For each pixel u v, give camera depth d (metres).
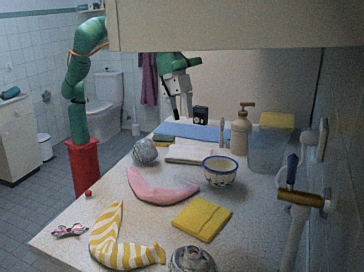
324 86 0.857
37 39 3.128
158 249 0.674
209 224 0.743
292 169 0.539
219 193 0.876
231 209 0.803
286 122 1.144
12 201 2.532
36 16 3.077
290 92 1.212
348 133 0.411
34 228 2.165
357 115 0.375
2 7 2.731
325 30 0.266
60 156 3.263
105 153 3.210
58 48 3.414
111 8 0.383
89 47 1.000
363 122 0.335
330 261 0.402
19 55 2.954
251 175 0.945
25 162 2.763
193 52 1.381
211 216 0.766
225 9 0.306
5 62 2.824
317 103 1.020
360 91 0.375
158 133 1.336
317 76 1.140
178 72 0.743
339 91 0.551
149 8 0.352
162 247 0.686
